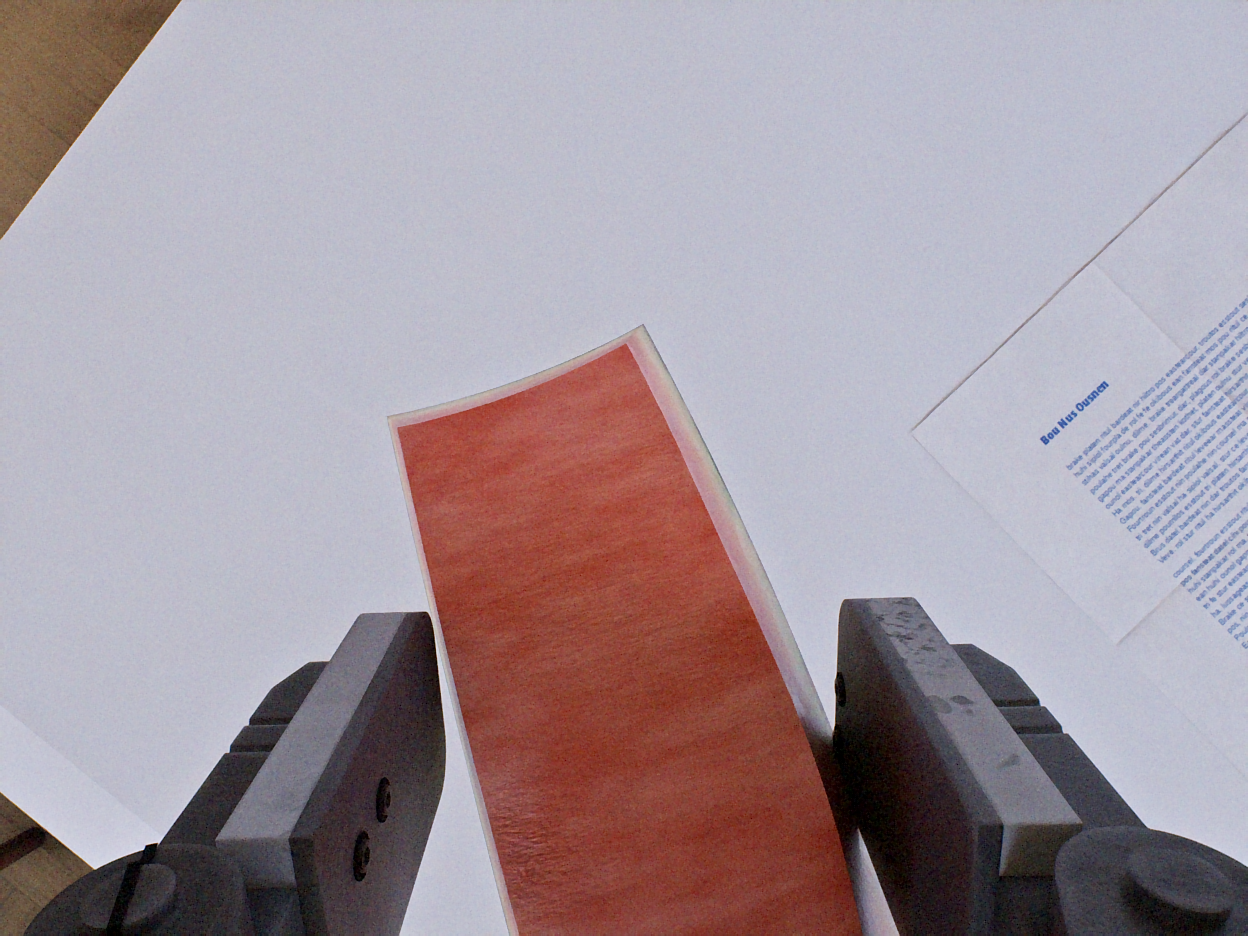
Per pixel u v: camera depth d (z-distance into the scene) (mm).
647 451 95
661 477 94
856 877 77
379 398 362
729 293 357
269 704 82
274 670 361
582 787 88
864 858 84
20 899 1149
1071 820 56
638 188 360
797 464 354
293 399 364
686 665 91
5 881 1151
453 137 364
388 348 363
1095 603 347
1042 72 355
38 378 368
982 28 356
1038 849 57
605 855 84
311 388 363
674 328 358
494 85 364
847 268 356
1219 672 345
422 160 364
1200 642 345
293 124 367
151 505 365
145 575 364
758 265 357
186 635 363
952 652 77
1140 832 54
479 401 100
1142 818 345
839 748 94
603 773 88
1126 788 346
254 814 61
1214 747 345
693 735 89
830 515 353
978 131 355
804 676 99
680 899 80
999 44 356
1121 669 347
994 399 351
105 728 363
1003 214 354
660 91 361
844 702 92
